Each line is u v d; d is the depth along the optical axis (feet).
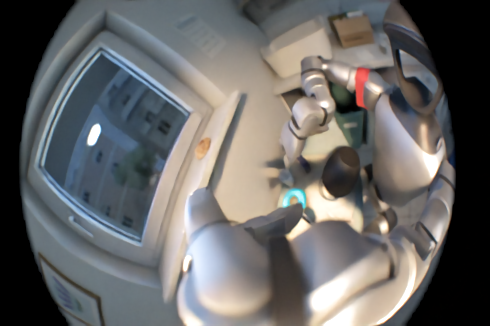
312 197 1.326
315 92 0.728
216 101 1.972
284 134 1.093
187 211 0.341
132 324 0.535
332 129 1.416
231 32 1.924
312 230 0.170
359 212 0.842
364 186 1.245
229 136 1.848
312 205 1.287
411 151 0.211
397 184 0.378
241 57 2.087
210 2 1.519
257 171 2.247
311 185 1.397
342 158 0.821
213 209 0.347
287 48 1.854
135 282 0.826
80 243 0.517
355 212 0.878
